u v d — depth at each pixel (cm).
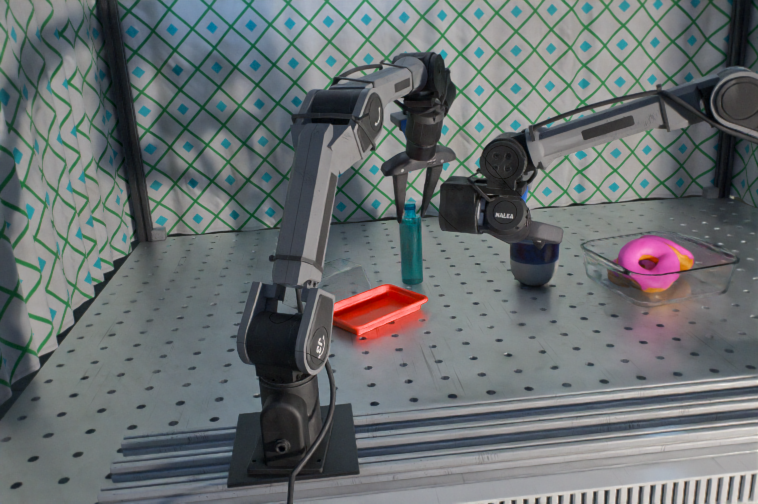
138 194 163.2
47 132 119.0
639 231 154.4
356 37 160.9
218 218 171.3
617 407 82.1
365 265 141.8
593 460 75.9
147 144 163.2
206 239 165.9
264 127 165.4
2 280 97.2
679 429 77.3
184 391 95.3
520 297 121.3
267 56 159.6
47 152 118.5
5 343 98.5
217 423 87.0
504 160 87.2
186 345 109.5
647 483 72.3
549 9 163.7
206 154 166.2
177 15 155.5
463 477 74.2
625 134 82.6
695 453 76.1
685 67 170.8
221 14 156.1
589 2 164.6
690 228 154.6
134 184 161.7
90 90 143.1
